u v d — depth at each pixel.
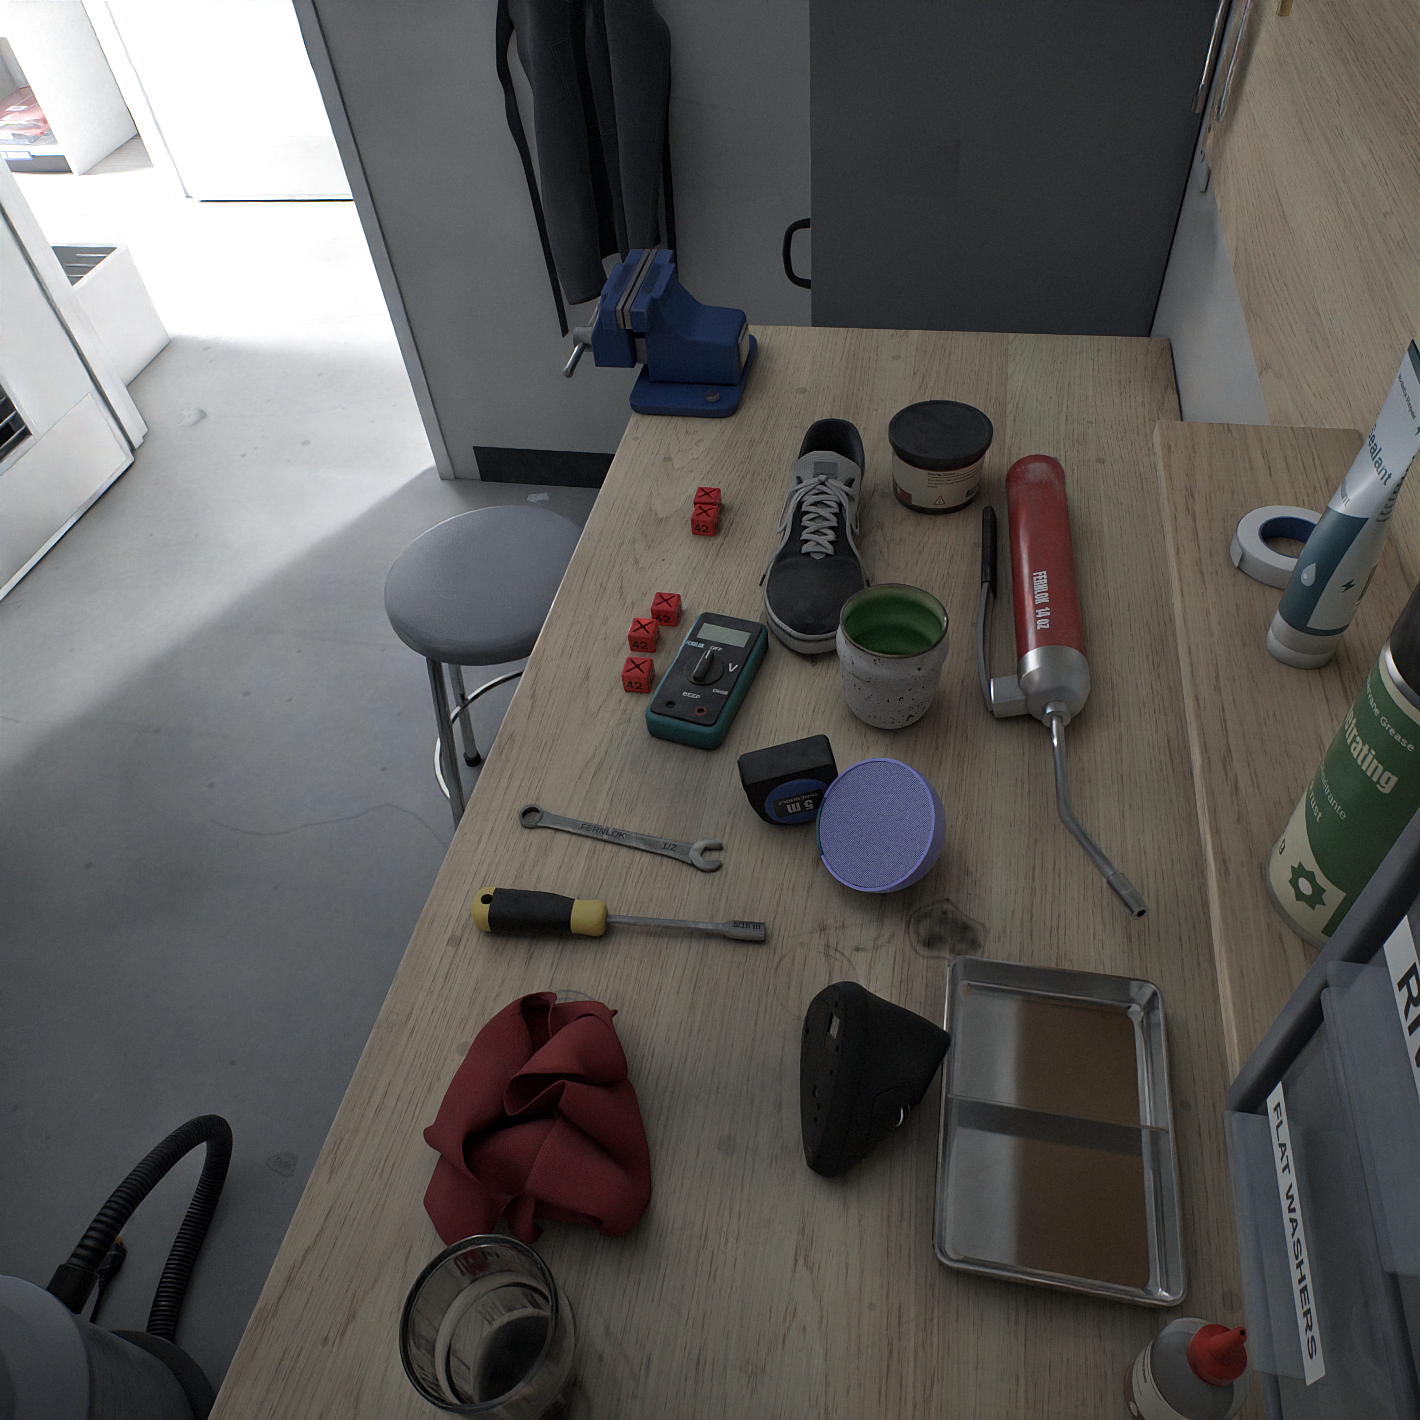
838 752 0.920
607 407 2.520
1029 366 1.289
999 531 1.094
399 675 2.306
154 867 2.017
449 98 2.071
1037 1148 0.688
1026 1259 0.646
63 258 3.210
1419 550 0.546
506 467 2.708
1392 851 0.221
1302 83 0.816
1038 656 0.902
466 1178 0.634
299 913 1.925
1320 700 0.507
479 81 2.037
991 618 1.013
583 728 0.960
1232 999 0.413
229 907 1.945
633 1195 0.653
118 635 2.461
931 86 1.278
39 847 2.069
